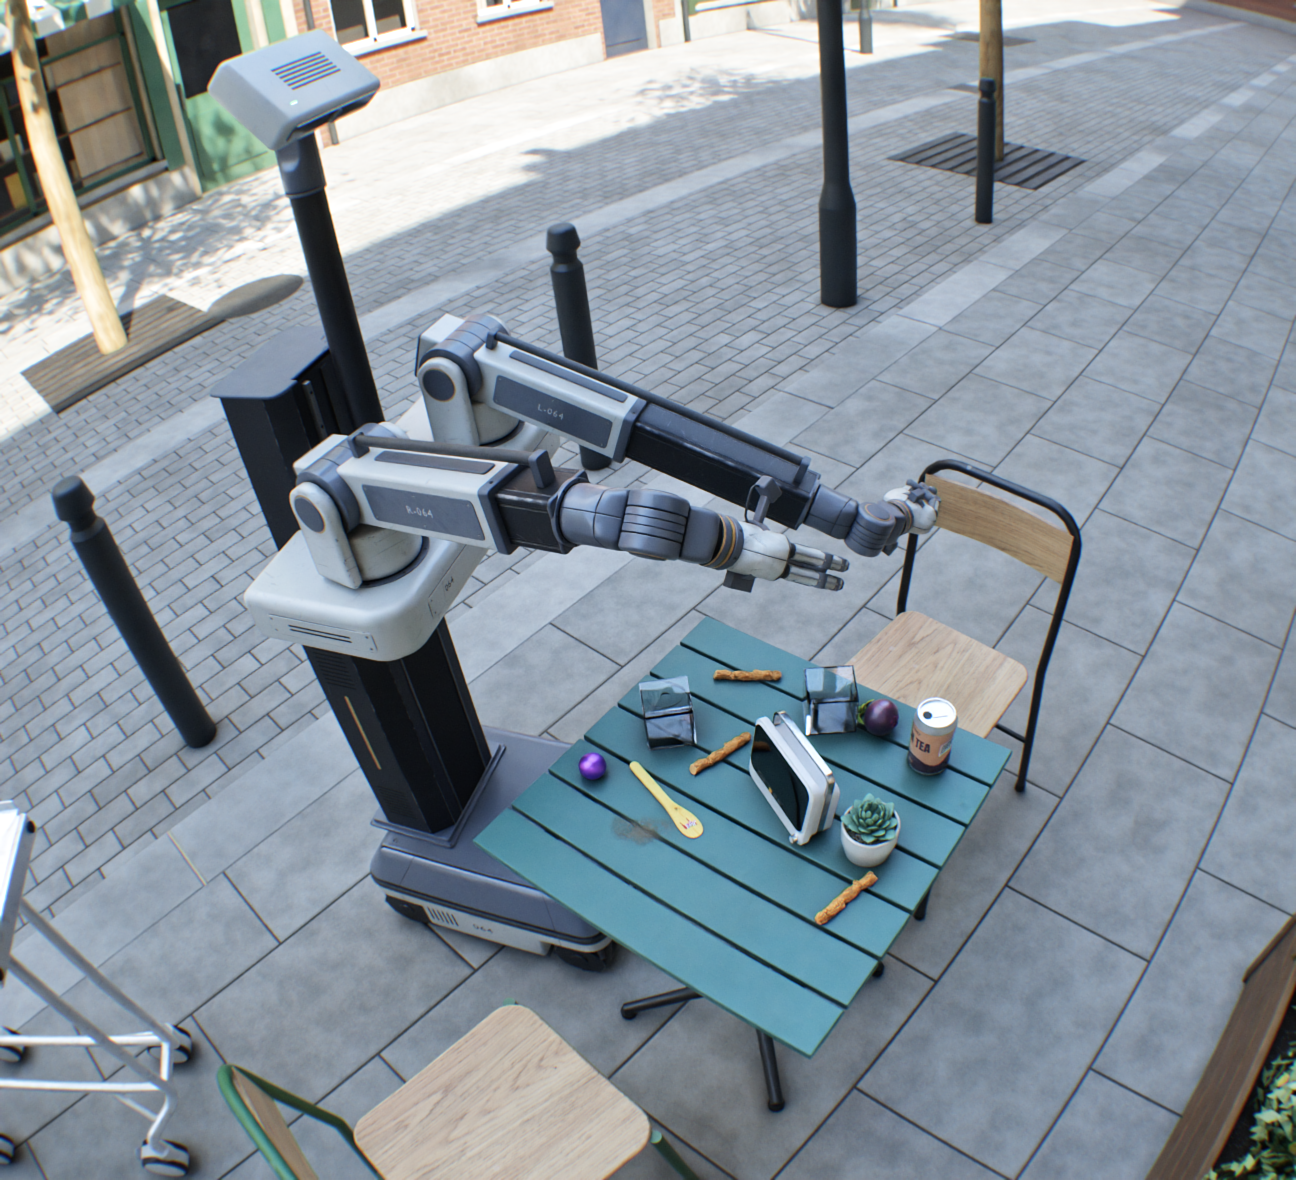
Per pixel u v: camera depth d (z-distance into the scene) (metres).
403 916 2.055
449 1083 1.302
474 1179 1.170
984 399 3.560
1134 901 1.852
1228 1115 1.102
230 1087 0.945
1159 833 1.979
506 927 1.851
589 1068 1.313
